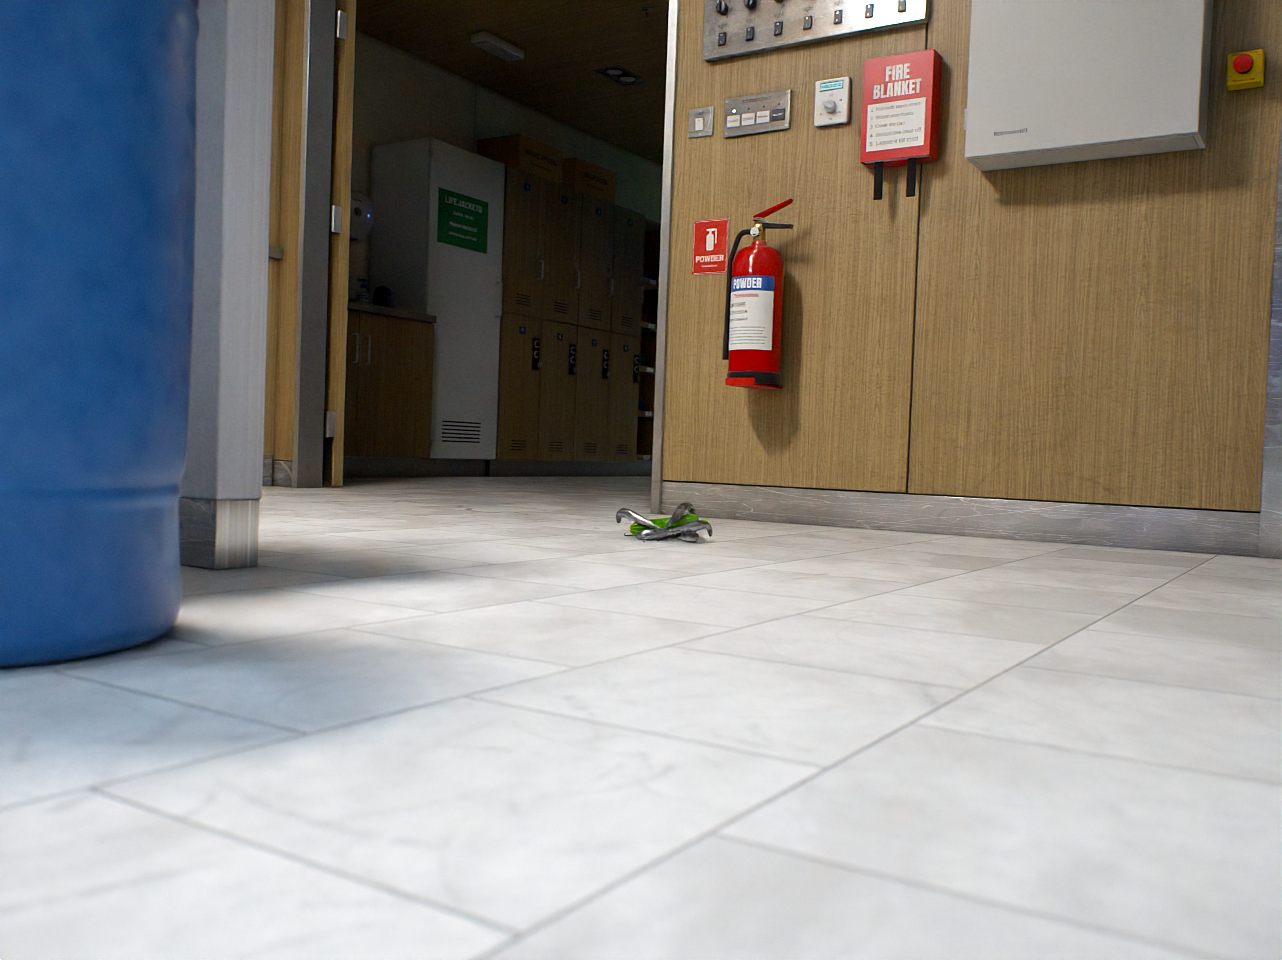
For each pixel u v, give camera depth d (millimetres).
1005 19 2699
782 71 3178
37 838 526
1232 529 2571
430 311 6156
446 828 560
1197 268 2607
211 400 1586
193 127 1036
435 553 1948
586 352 7402
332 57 4324
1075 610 1493
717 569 1852
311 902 465
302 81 4264
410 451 5965
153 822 554
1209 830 600
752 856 537
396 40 6366
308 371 4298
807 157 3138
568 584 1576
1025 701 910
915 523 2976
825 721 816
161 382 982
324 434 4458
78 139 891
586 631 1178
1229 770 722
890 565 2031
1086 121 2601
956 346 2914
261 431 1641
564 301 7174
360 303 5602
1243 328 2557
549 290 7038
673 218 3376
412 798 605
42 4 868
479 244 6464
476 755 694
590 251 7386
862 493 3056
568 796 619
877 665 1044
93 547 927
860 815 604
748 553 2171
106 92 909
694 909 472
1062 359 2771
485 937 438
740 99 3238
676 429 3375
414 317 5923
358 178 6290
